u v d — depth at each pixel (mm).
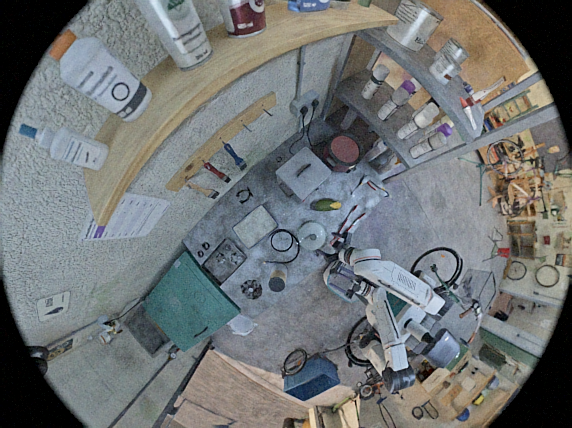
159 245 632
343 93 601
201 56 121
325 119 944
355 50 426
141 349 777
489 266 1662
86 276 264
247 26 117
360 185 824
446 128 398
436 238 1689
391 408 981
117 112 100
